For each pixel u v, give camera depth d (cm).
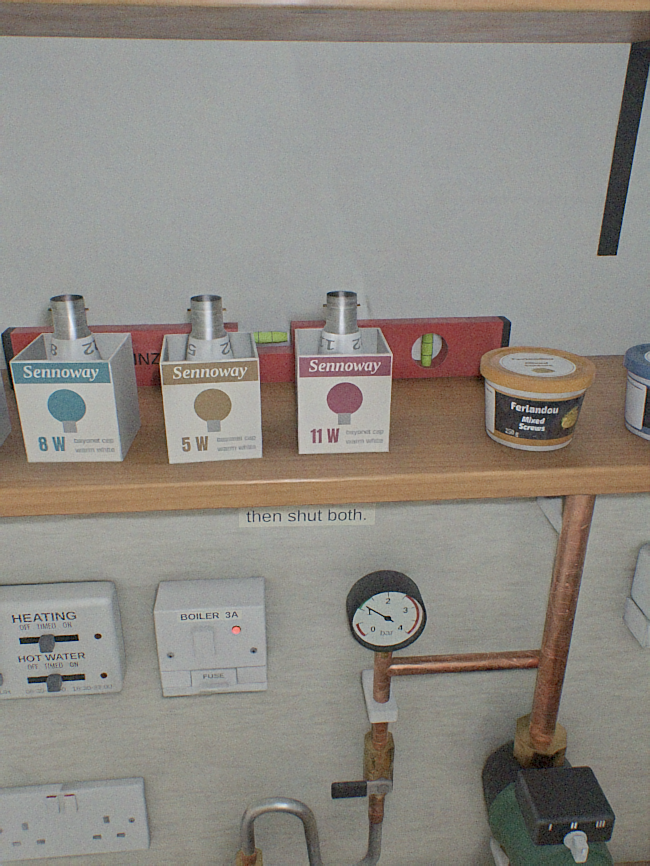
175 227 65.9
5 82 60.2
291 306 69.8
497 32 52.8
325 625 63.4
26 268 66.3
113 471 50.3
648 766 74.0
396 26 48.7
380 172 65.5
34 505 48.5
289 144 63.9
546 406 51.4
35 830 69.0
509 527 60.8
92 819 69.1
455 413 60.0
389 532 60.0
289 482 49.4
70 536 57.7
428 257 69.0
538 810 57.5
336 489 50.0
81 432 50.7
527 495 51.5
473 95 63.6
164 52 60.3
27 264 66.2
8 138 61.9
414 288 70.1
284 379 66.4
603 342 74.0
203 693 60.1
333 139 64.0
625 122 65.1
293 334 64.8
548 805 57.9
